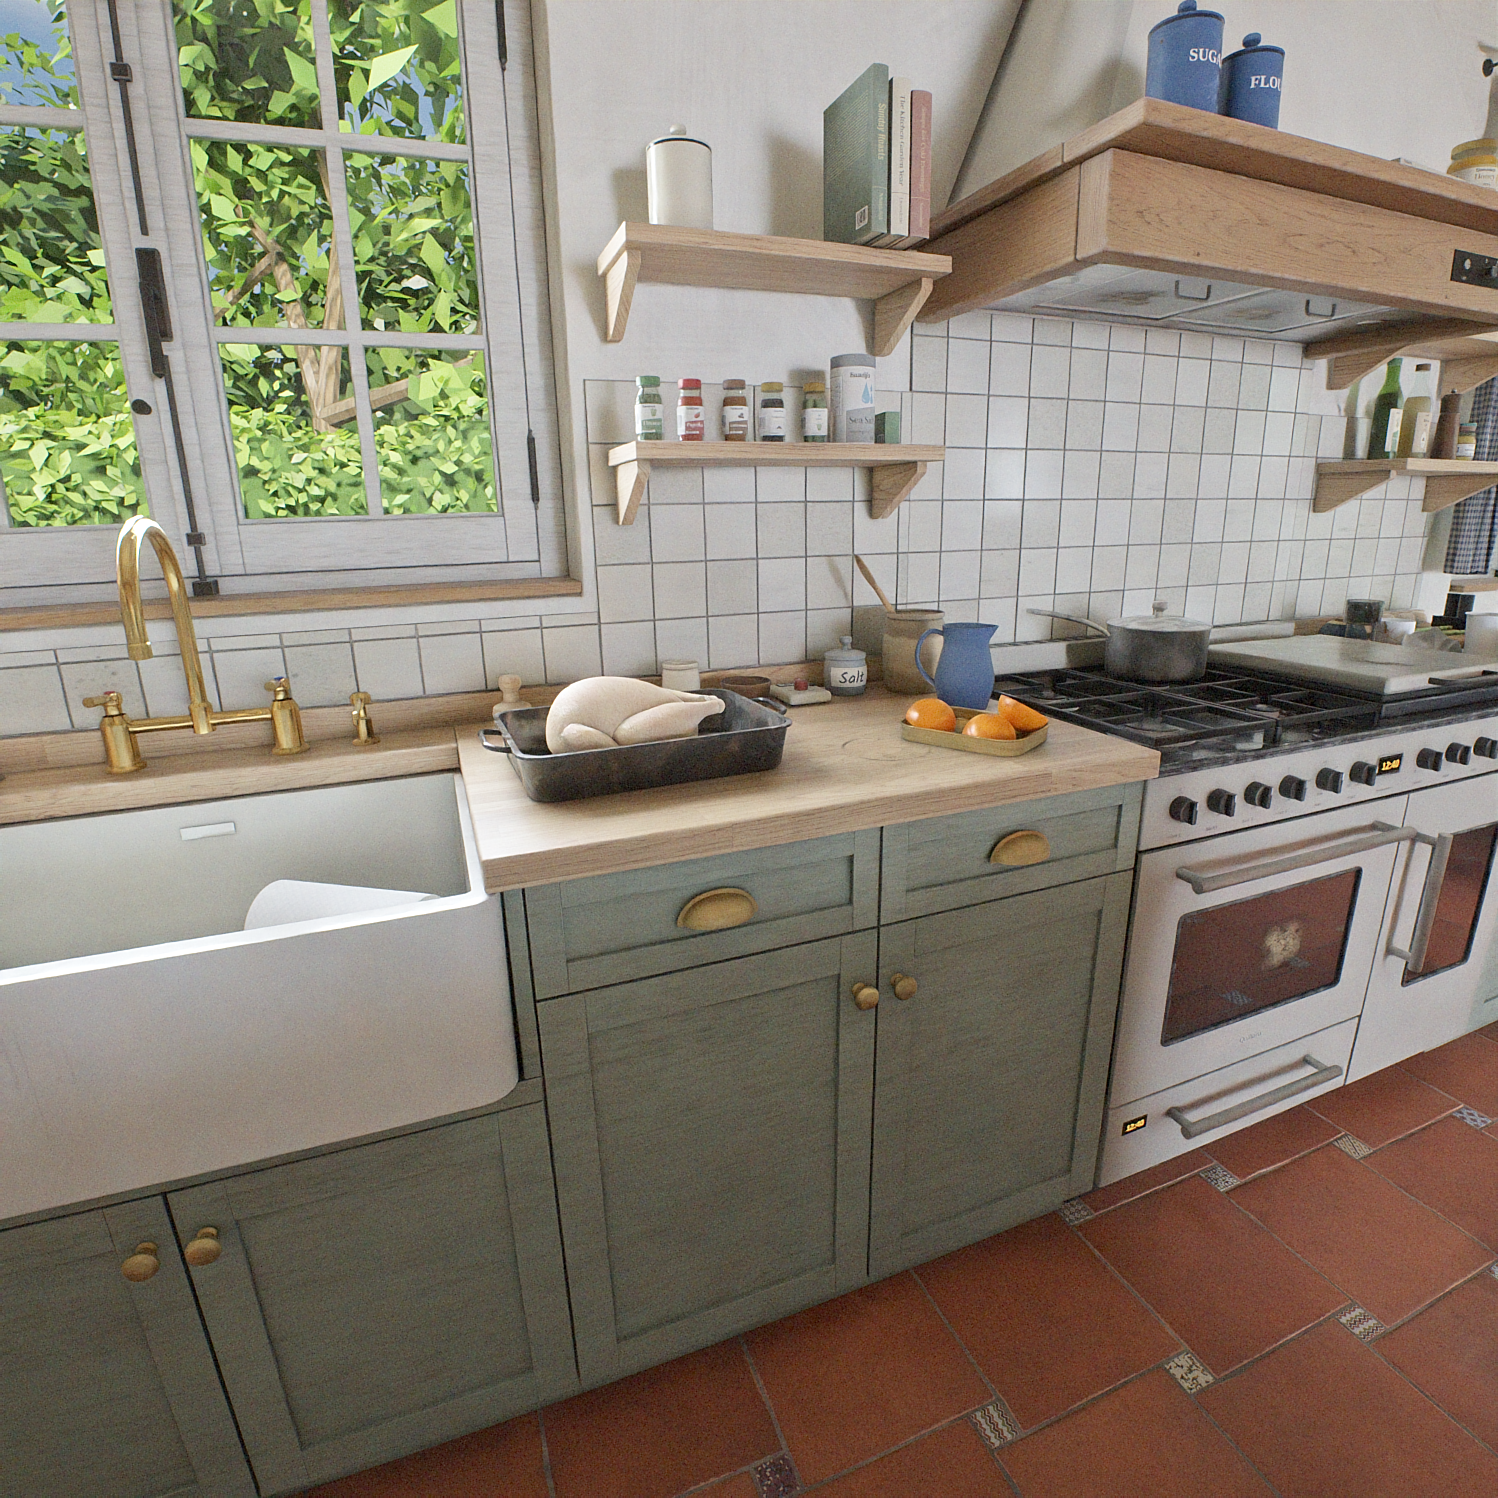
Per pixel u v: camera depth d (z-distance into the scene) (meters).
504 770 1.147
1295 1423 1.111
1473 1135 1.623
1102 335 1.717
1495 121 2.012
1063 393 1.716
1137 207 1.119
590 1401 1.178
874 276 1.362
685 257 1.241
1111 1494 1.039
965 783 1.054
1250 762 1.285
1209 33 1.041
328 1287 0.934
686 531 1.495
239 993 0.777
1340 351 1.857
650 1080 1.026
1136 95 1.181
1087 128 1.093
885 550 1.653
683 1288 1.133
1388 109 1.390
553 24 1.230
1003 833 1.140
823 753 1.197
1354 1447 1.074
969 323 1.599
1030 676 1.762
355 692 1.286
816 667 1.636
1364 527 2.169
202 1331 0.882
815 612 1.630
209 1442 0.918
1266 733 1.338
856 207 1.246
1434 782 1.497
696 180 1.211
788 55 1.365
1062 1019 1.282
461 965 0.853
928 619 1.528
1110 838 1.221
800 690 1.511
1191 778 1.242
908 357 1.581
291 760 1.218
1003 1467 1.079
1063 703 1.483
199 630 1.260
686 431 1.311
